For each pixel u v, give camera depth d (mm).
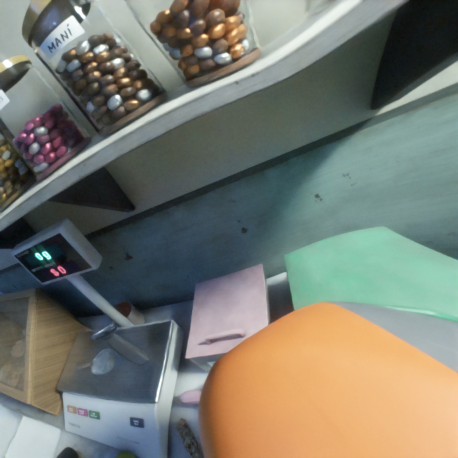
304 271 383
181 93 279
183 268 634
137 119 290
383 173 348
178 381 492
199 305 510
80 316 954
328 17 162
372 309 93
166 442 369
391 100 283
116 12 306
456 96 291
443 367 70
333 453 64
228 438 79
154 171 489
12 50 377
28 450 452
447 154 325
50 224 658
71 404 503
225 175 452
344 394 68
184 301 723
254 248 537
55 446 496
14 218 374
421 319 87
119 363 523
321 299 321
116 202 499
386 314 89
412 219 387
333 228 435
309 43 150
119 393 443
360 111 305
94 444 453
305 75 293
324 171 370
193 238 566
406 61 257
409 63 255
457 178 341
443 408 64
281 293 504
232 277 511
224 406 86
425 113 300
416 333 79
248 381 85
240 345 115
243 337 376
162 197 521
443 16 233
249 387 83
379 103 289
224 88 191
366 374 70
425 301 272
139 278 702
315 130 334
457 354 73
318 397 70
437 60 240
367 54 274
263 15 268
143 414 393
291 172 399
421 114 301
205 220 527
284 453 68
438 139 315
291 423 69
